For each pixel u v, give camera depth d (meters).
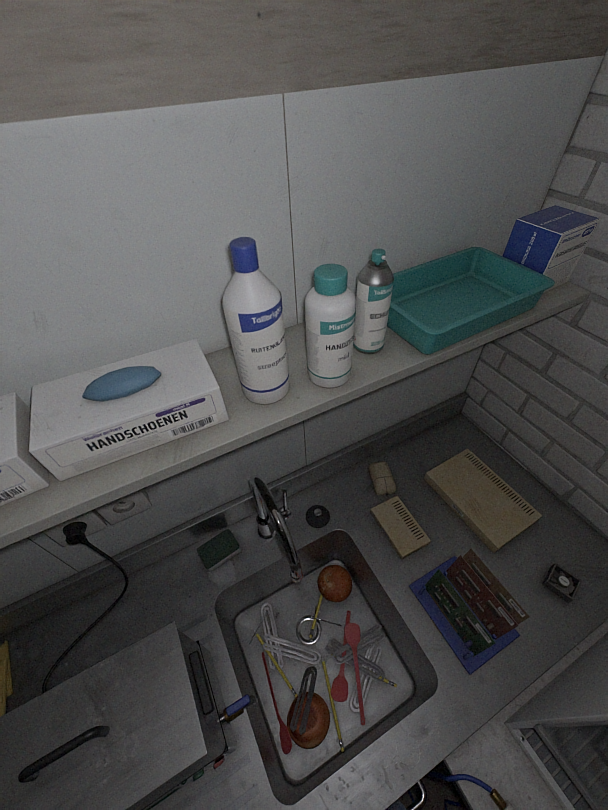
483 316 0.572
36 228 0.399
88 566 0.836
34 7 0.308
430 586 0.840
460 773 0.686
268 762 0.716
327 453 1.024
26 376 0.496
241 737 0.699
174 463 0.460
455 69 0.506
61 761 0.493
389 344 0.613
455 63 0.501
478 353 1.066
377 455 1.136
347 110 0.472
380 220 0.604
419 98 0.506
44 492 0.437
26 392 0.510
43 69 0.331
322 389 0.544
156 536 0.884
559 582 0.849
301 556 0.981
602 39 0.587
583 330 0.801
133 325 0.520
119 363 0.497
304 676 0.901
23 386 0.503
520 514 0.954
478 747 0.709
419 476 1.080
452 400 1.164
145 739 0.506
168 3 0.341
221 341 0.609
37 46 0.321
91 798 0.469
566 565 0.896
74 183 0.390
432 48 0.475
